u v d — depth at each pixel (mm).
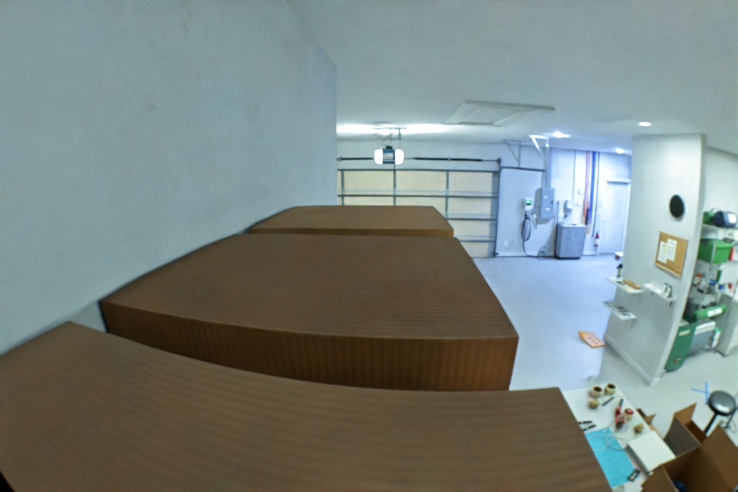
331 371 239
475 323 246
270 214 784
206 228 503
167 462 100
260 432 132
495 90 1892
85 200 251
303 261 410
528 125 3500
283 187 870
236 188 607
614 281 3341
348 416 148
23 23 121
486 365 228
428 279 346
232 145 580
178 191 423
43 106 178
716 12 373
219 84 509
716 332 2529
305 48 982
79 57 209
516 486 96
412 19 922
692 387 2183
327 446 127
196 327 244
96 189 266
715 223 2403
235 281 334
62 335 177
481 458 116
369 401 160
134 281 314
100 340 185
